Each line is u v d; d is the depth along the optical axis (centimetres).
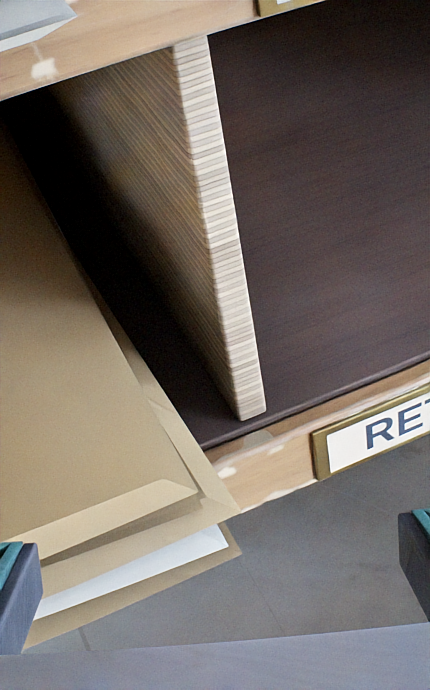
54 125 43.3
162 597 50.5
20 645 12.7
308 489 54.5
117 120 30.7
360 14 49.2
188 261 28.5
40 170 42.1
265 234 36.6
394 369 30.8
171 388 31.4
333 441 29.9
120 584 24.8
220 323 27.6
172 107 24.2
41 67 20.5
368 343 31.7
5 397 27.0
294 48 47.3
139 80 26.3
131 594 25.5
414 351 31.2
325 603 49.0
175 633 48.8
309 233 36.3
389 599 48.6
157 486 24.1
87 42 20.6
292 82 44.8
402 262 34.4
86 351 27.9
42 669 5.3
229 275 26.7
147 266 34.5
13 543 14.5
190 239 27.3
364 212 36.8
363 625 47.7
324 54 46.4
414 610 47.9
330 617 48.3
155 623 49.4
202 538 25.4
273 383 31.0
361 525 52.2
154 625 49.3
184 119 23.8
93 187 39.3
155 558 25.1
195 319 30.3
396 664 5.1
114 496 24.0
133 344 33.2
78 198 40.1
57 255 31.6
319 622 48.2
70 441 25.5
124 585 24.8
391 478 54.2
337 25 48.6
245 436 29.5
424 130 40.5
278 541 52.2
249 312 27.7
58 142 43.6
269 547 52.0
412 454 55.2
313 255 35.4
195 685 5.1
